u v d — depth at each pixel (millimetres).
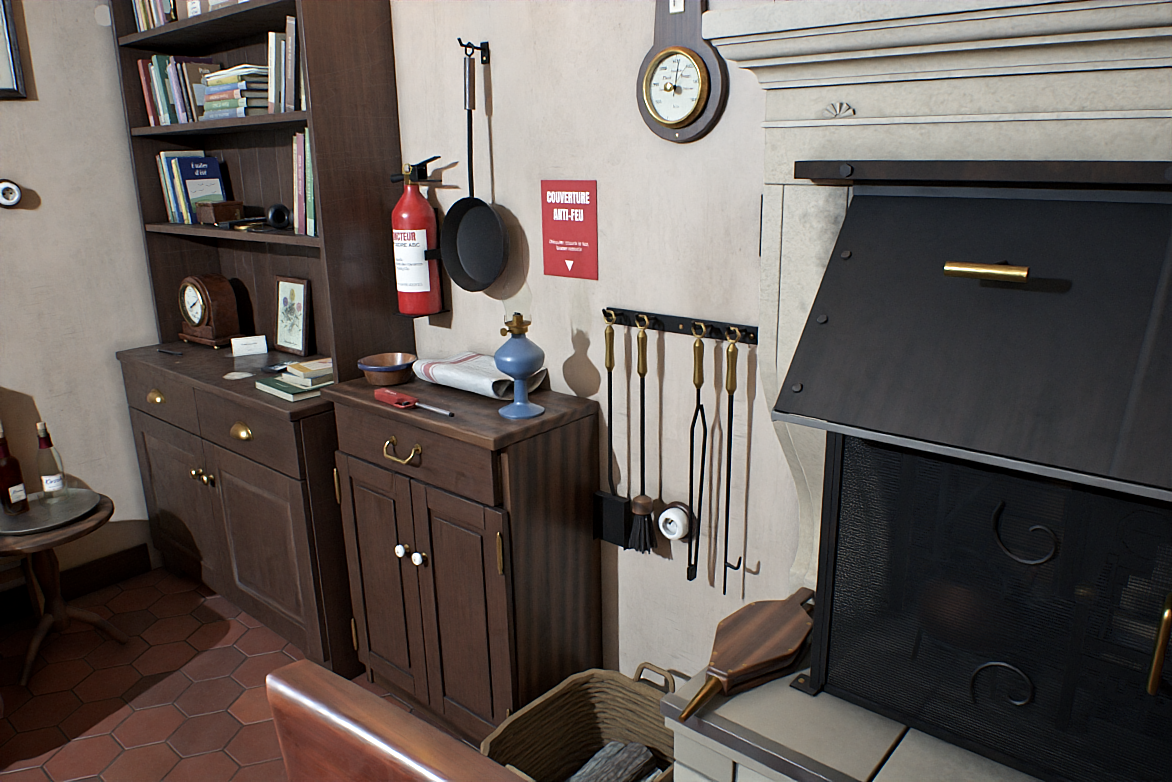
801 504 1546
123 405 2760
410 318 2240
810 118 1187
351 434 2005
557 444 1788
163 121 2580
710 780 1276
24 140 2414
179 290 2736
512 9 1783
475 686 1904
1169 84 905
